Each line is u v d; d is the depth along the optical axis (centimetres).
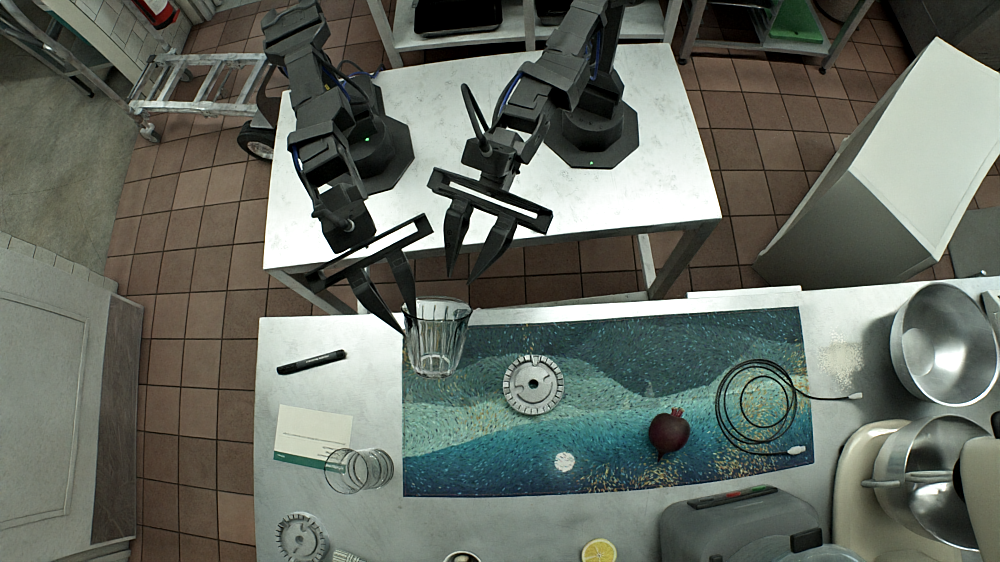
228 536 165.8
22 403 128.0
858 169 112.9
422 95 116.9
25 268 133.0
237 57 201.4
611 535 80.5
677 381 87.8
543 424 87.2
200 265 201.0
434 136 113.1
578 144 107.1
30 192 225.2
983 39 175.0
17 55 262.8
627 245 191.2
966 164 111.6
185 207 210.8
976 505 52.1
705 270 186.3
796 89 209.2
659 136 109.6
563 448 85.7
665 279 141.4
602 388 88.4
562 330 92.0
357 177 57.1
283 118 118.3
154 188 216.1
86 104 241.8
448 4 209.2
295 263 106.0
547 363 88.5
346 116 59.6
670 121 110.7
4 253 126.6
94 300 164.2
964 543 59.9
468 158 52.4
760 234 189.0
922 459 73.1
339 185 54.3
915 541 70.9
